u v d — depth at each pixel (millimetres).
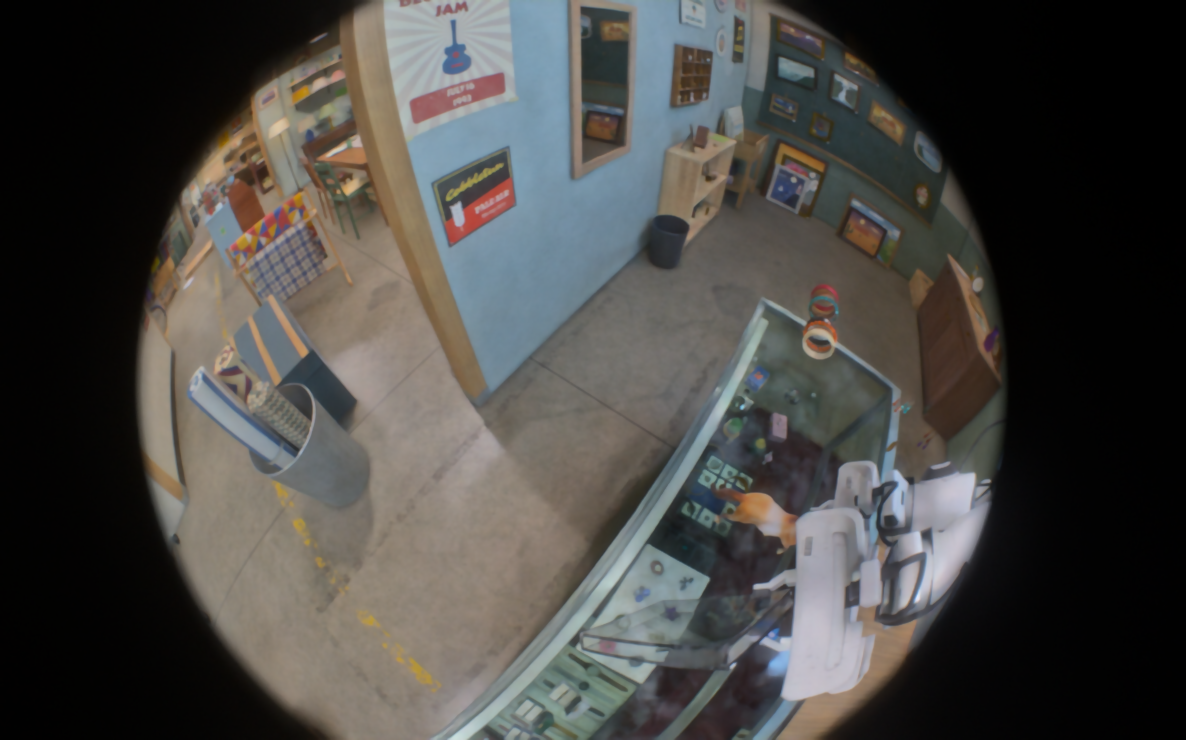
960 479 228
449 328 1347
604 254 2104
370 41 423
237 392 935
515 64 822
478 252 1258
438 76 670
